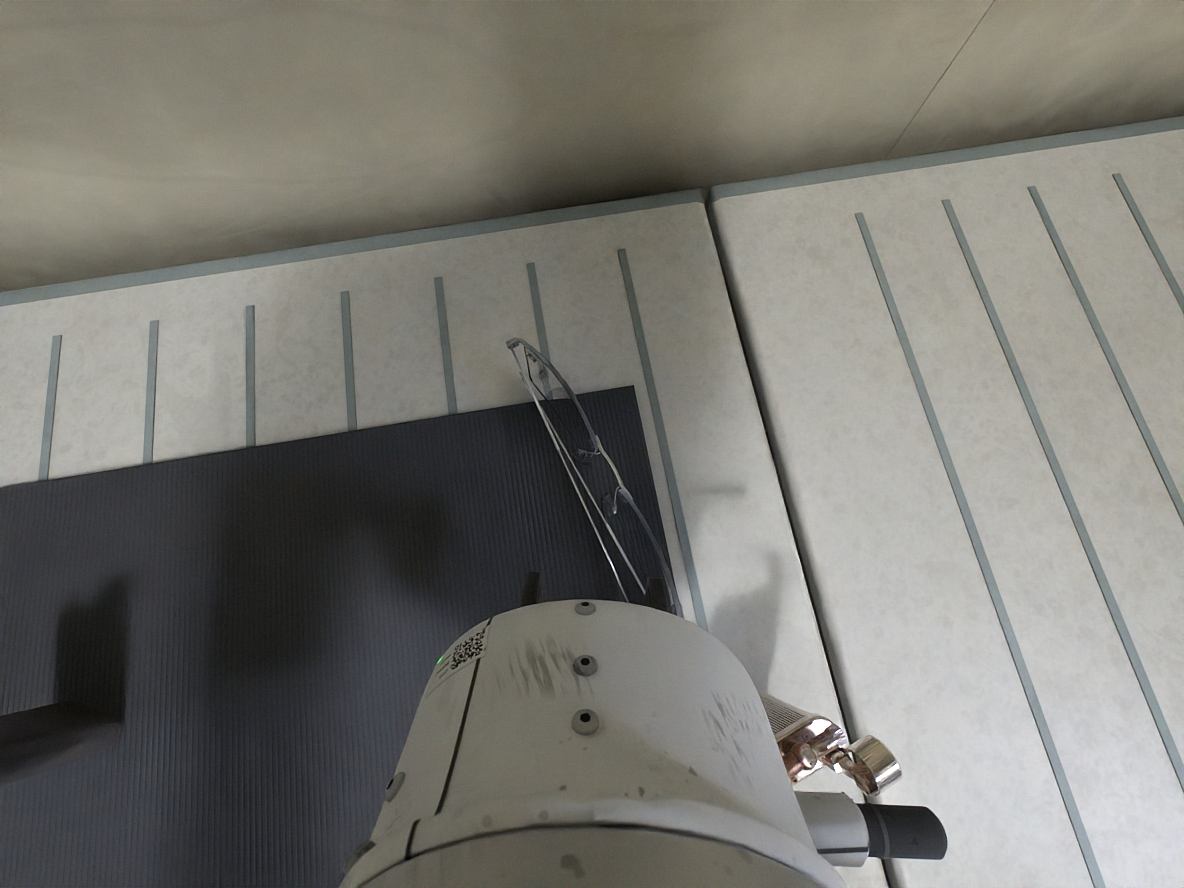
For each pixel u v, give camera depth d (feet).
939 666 0.705
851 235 0.878
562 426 0.785
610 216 0.891
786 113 0.837
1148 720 0.686
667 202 0.897
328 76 0.659
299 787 0.664
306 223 0.889
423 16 0.612
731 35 0.697
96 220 0.810
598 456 0.773
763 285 0.855
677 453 0.783
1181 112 0.992
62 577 0.733
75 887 0.638
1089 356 0.819
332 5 0.585
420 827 0.203
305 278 0.865
